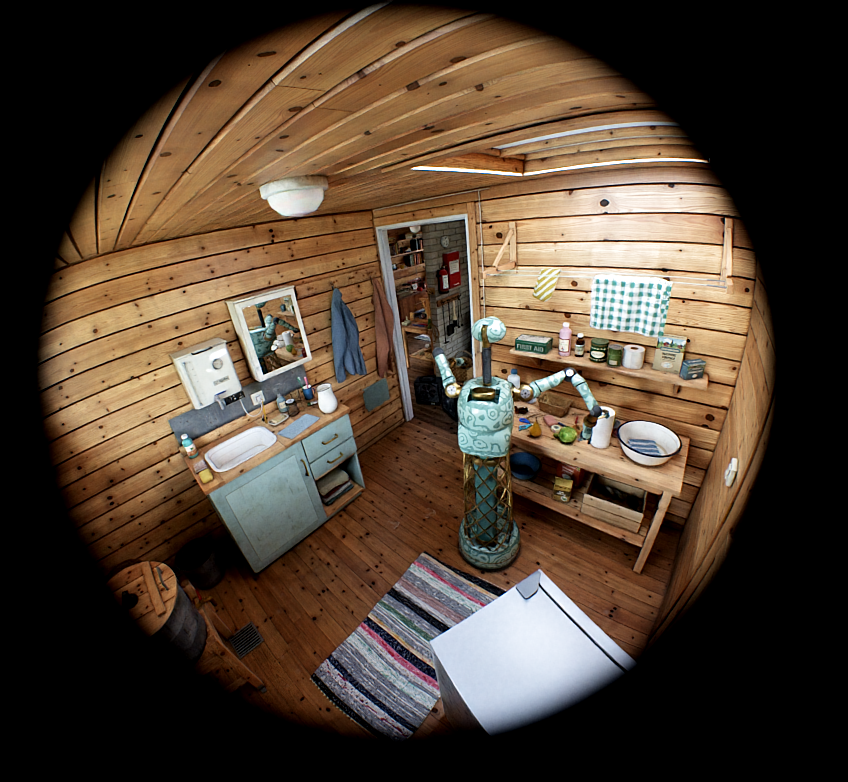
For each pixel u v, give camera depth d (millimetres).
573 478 2115
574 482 2119
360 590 1915
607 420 1664
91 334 1525
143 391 1777
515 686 750
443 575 1937
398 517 2409
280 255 2232
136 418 1771
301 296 2415
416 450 3103
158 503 1934
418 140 675
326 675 1473
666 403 1721
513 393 1598
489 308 2311
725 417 1510
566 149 1230
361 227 2674
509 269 2003
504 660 821
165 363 1841
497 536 1909
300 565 2120
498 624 919
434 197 2247
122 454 1739
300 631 1706
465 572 1934
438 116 524
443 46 284
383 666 1497
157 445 1883
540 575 1033
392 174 1097
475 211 2090
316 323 2555
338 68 307
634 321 1387
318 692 1396
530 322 2136
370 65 320
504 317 2256
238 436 2136
